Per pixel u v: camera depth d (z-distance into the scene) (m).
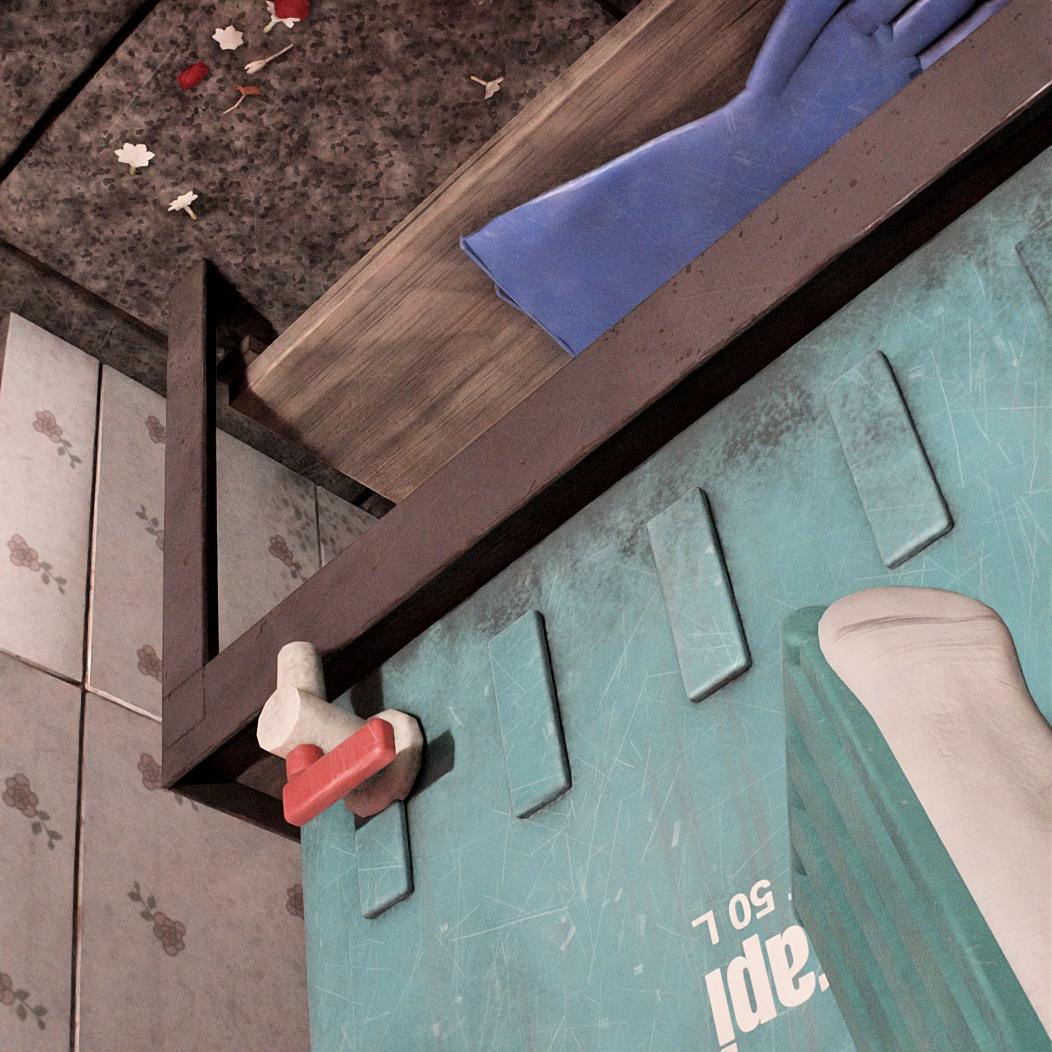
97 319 0.903
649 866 0.514
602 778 0.545
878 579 0.497
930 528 0.484
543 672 0.581
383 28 0.800
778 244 0.550
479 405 0.892
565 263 0.810
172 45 0.789
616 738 0.549
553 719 0.568
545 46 0.820
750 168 0.783
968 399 0.502
